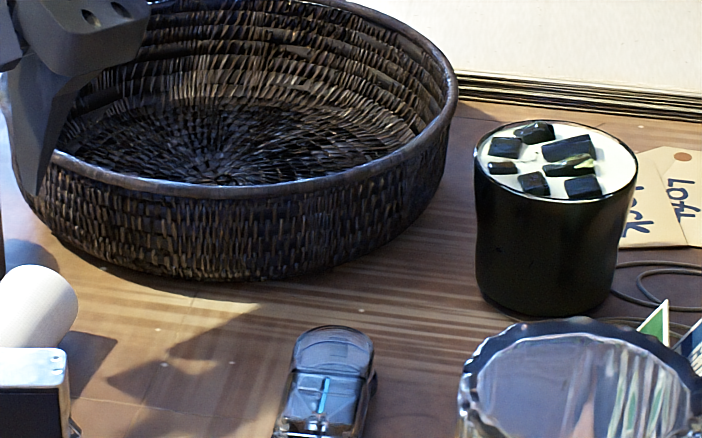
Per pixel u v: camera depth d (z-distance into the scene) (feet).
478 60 3.751
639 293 3.026
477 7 4.017
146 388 2.775
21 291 2.777
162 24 3.688
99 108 3.630
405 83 3.532
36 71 2.671
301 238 2.969
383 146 3.513
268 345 2.888
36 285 2.799
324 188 2.922
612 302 3.000
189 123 3.609
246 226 2.930
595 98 3.663
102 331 2.925
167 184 2.898
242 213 2.915
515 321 2.950
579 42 3.837
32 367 2.467
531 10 4.003
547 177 2.860
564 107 3.683
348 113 3.633
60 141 3.511
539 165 2.898
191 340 2.902
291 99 3.699
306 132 3.574
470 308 2.989
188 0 3.686
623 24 3.932
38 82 2.669
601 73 3.692
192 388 2.776
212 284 3.062
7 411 2.448
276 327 2.938
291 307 2.995
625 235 3.191
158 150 3.496
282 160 3.459
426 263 3.125
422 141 3.046
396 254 3.154
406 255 3.151
